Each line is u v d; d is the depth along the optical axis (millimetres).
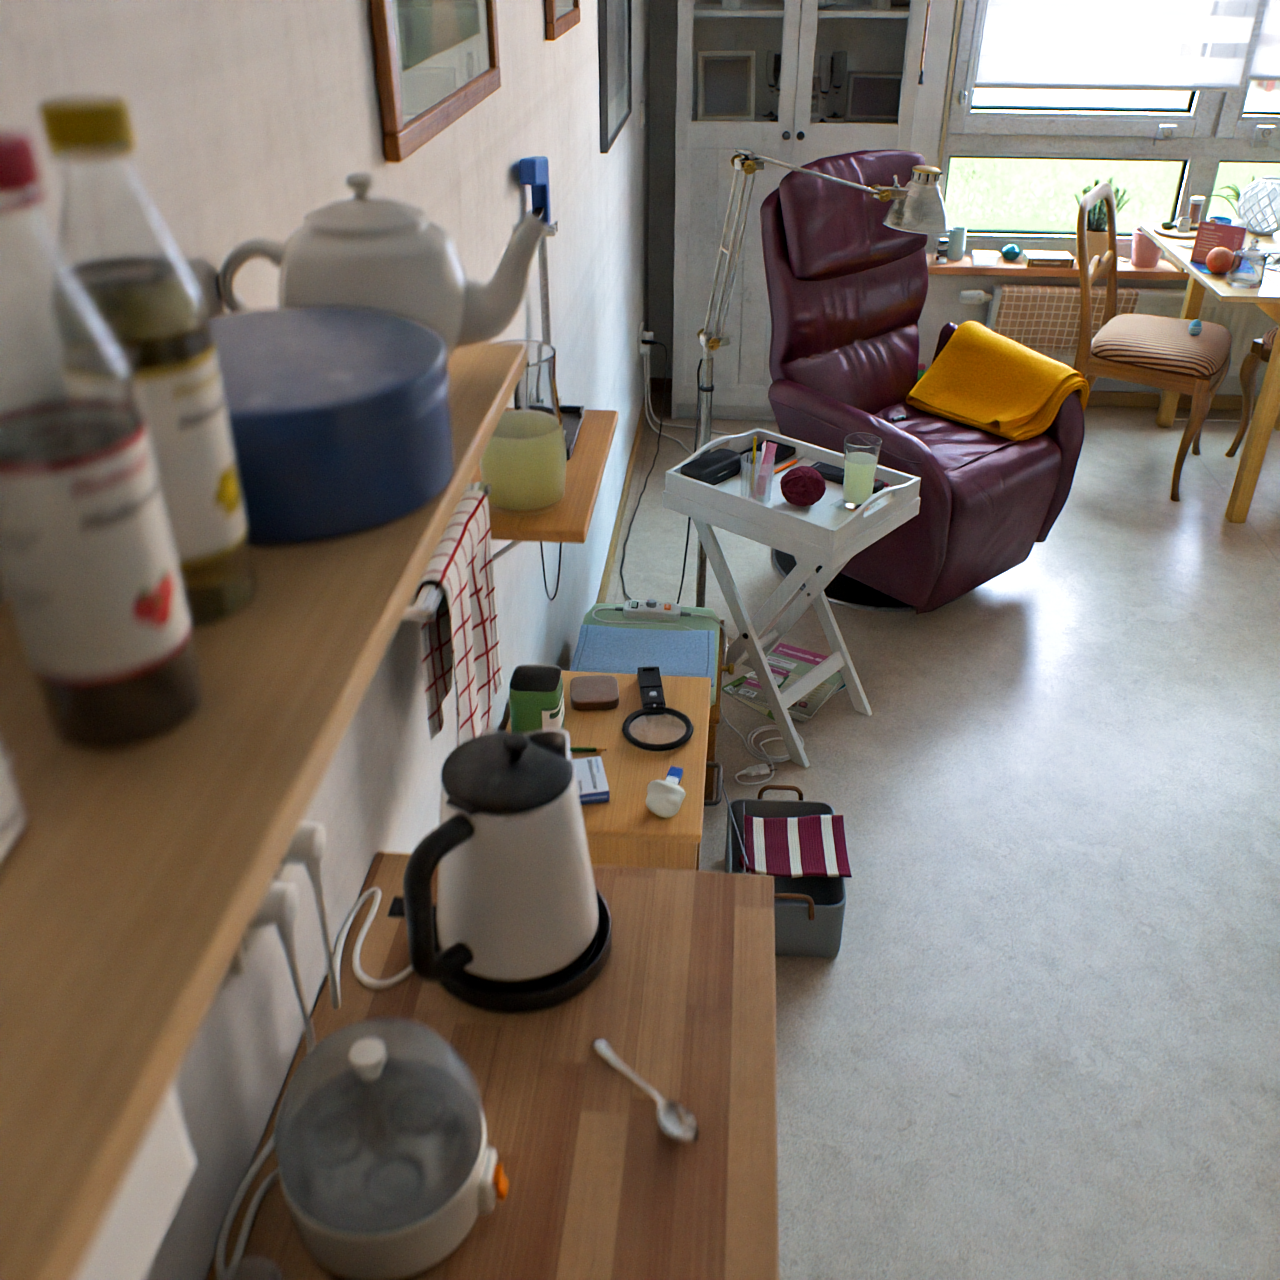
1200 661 3211
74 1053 374
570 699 2039
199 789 484
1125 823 2653
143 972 402
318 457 642
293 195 986
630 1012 1119
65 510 445
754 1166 983
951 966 2300
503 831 1039
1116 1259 1806
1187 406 4774
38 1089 363
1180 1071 2095
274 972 1022
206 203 828
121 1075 367
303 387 651
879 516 2579
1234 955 2323
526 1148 998
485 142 1693
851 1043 2146
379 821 1318
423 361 688
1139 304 4500
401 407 662
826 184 3141
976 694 3079
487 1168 924
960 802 2714
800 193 3093
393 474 674
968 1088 2066
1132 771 2810
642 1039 1092
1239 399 4741
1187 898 2455
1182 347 3892
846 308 3347
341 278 801
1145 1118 2015
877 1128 1999
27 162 407
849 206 3207
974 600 3487
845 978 2275
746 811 2527
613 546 3648
